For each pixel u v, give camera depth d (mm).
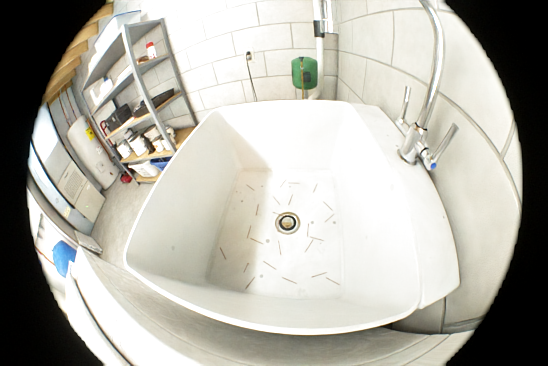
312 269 414
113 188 1701
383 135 299
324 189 597
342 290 355
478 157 74
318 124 506
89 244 775
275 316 160
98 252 879
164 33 558
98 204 1373
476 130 69
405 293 125
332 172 644
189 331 119
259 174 687
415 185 202
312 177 643
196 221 412
